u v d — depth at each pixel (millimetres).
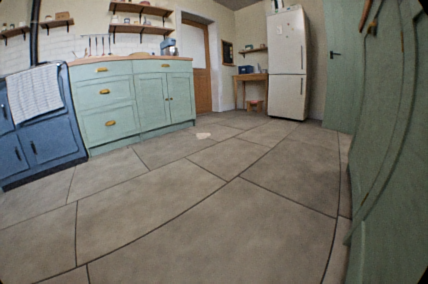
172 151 1141
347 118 1255
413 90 89
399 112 141
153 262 327
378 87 272
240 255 350
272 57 1804
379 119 263
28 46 569
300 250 322
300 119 1796
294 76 1667
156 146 1266
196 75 2581
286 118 2029
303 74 1573
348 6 736
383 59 208
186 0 1729
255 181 710
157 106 1432
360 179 340
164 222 488
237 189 663
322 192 546
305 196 549
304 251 315
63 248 280
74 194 584
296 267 274
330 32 1068
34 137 583
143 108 1328
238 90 3244
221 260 340
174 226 471
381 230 122
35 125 593
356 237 196
